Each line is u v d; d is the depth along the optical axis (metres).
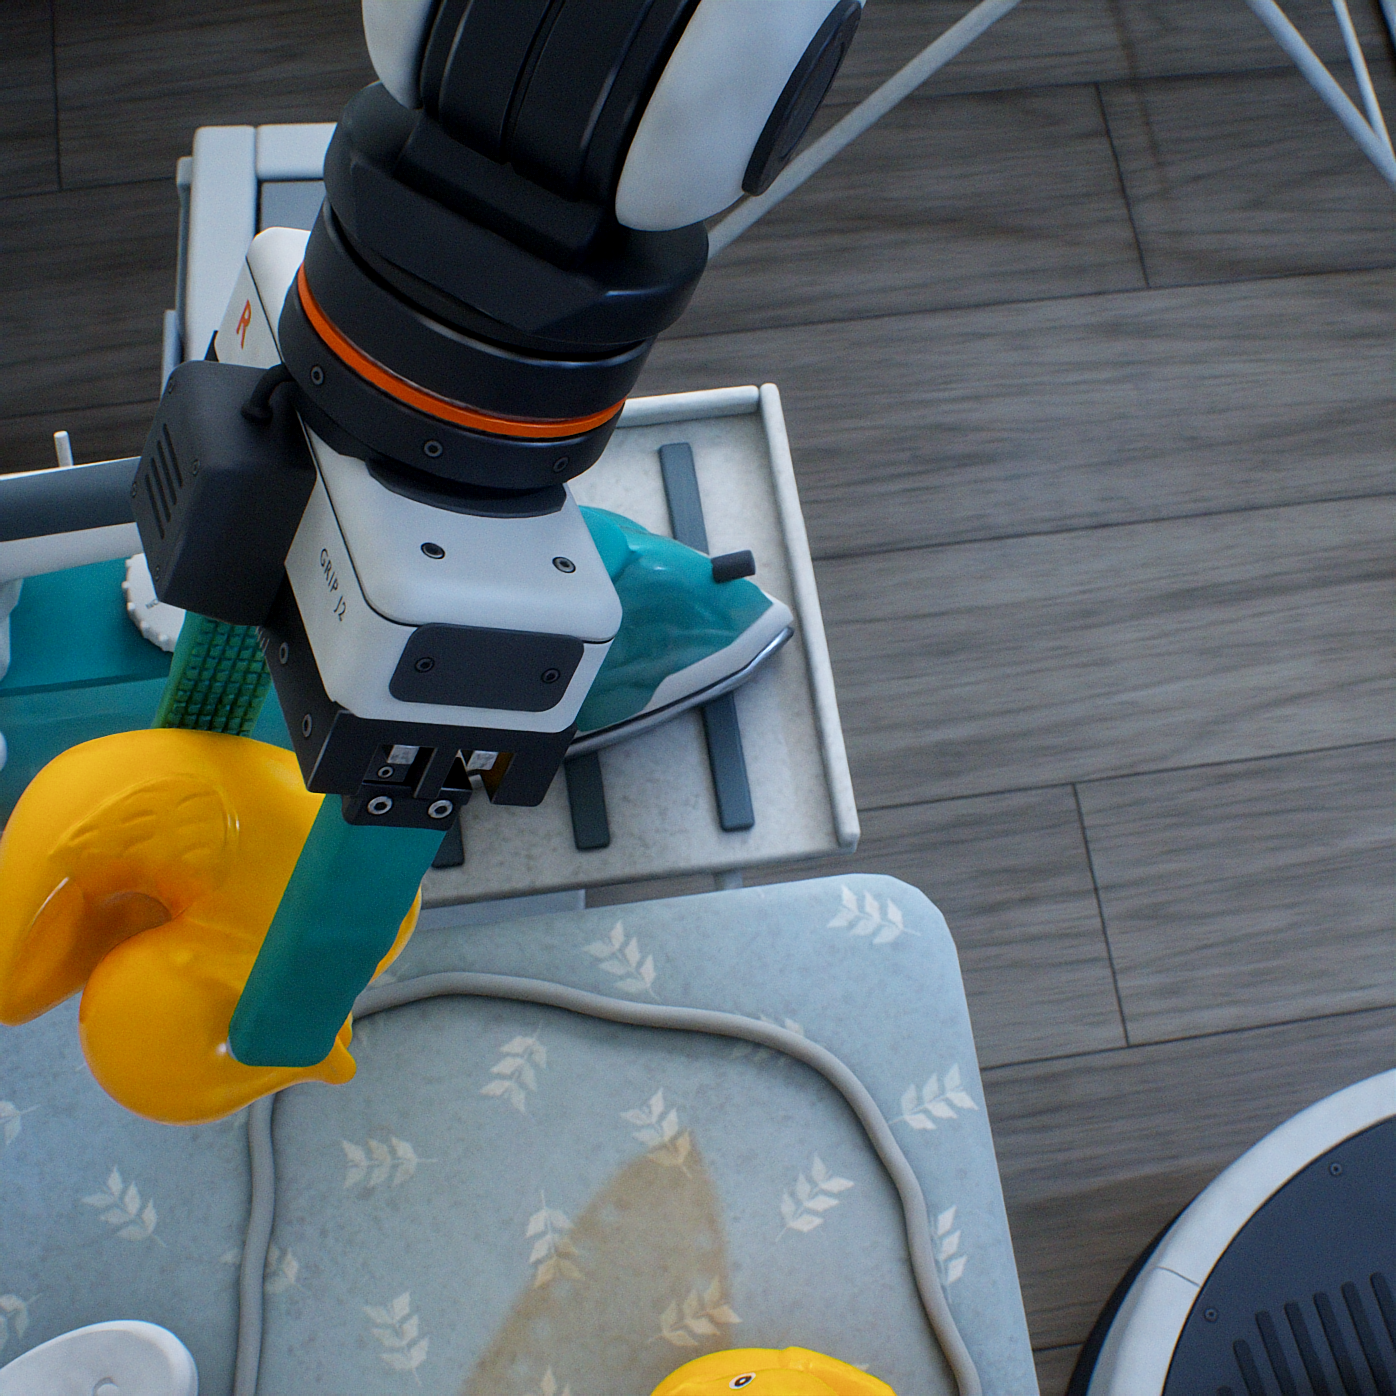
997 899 1.926
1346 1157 1.597
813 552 2.023
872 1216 0.911
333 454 0.494
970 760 1.965
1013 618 2.009
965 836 1.943
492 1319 0.893
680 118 0.438
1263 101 2.198
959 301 2.111
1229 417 2.082
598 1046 0.930
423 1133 0.916
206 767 0.576
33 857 0.570
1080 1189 1.848
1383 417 2.089
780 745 0.997
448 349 0.472
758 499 1.034
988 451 2.061
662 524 1.029
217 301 1.500
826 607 2.006
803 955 0.945
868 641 1.997
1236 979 1.910
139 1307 0.888
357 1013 0.925
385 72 0.457
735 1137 0.920
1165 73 2.204
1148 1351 1.547
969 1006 1.895
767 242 2.123
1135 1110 1.871
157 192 2.119
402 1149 0.913
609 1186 0.911
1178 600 2.021
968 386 2.082
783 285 2.109
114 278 2.088
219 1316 0.889
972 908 1.923
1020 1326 0.902
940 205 2.144
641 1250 0.904
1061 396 2.083
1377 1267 1.572
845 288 2.111
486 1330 0.891
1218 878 1.939
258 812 0.572
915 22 2.211
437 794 0.505
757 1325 0.896
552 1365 0.888
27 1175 0.903
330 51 2.176
